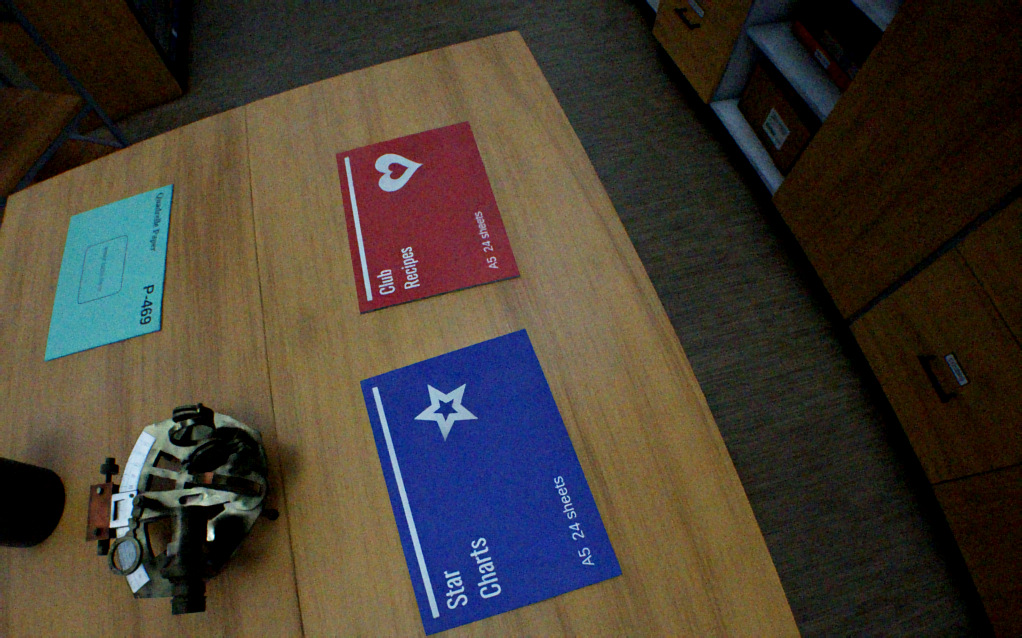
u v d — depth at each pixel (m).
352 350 0.380
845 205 1.055
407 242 0.404
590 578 0.305
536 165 0.419
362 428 0.359
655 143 1.533
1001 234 0.721
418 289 0.388
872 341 1.092
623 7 1.790
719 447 0.323
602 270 0.377
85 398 0.399
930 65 0.744
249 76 1.908
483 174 0.419
